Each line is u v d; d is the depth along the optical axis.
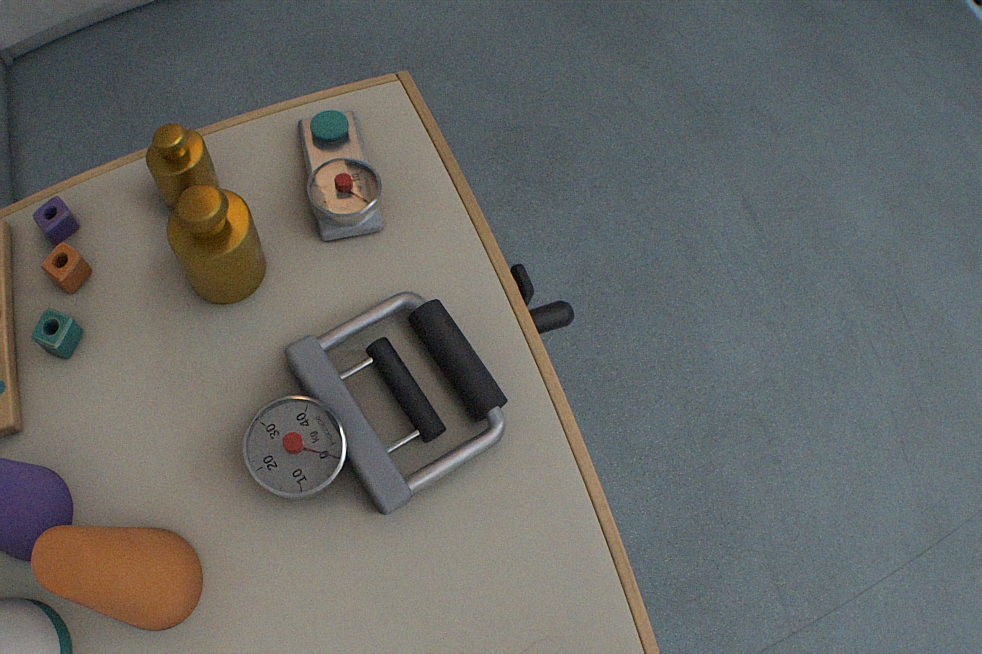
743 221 1.376
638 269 1.352
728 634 1.206
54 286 0.541
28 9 1.346
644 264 1.354
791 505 1.251
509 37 1.484
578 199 1.386
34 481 0.458
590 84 1.452
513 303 0.529
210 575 0.493
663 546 1.243
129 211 0.553
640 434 1.285
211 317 0.531
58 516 0.483
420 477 0.484
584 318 1.332
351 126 0.550
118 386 0.522
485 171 1.401
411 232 0.542
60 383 0.524
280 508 0.502
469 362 0.492
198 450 0.511
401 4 1.511
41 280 0.543
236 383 0.520
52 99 1.480
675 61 1.473
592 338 1.323
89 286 0.540
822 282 1.346
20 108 1.480
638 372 1.309
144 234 0.548
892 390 1.294
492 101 1.440
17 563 0.497
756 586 1.222
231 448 0.511
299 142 0.562
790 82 1.470
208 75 1.473
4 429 0.498
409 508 0.500
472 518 0.498
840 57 1.503
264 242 0.543
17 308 0.538
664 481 1.266
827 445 1.273
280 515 0.501
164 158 0.496
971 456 1.259
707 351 1.316
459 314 0.527
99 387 0.522
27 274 0.544
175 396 0.519
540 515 0.497
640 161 1.406
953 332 1.322
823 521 1.242
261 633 0.485
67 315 0.506
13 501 0.426
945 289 1.346
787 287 1.344
